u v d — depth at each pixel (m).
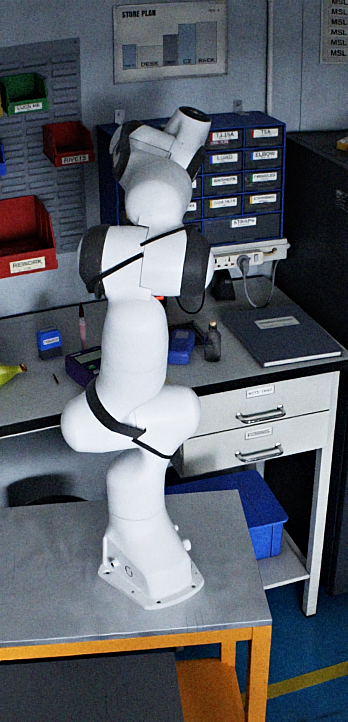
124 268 1.359
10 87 2.011
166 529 1.748
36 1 1.896
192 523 1.931
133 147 1.519
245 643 2.675
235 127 2.130
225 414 2.164
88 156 2.051
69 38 1.995
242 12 2.100
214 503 1.986
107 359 1.441
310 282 2.370
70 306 2.461
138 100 2.168
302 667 2.597
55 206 2.266
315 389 2.218
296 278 2.445
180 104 2.215
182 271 1.362
